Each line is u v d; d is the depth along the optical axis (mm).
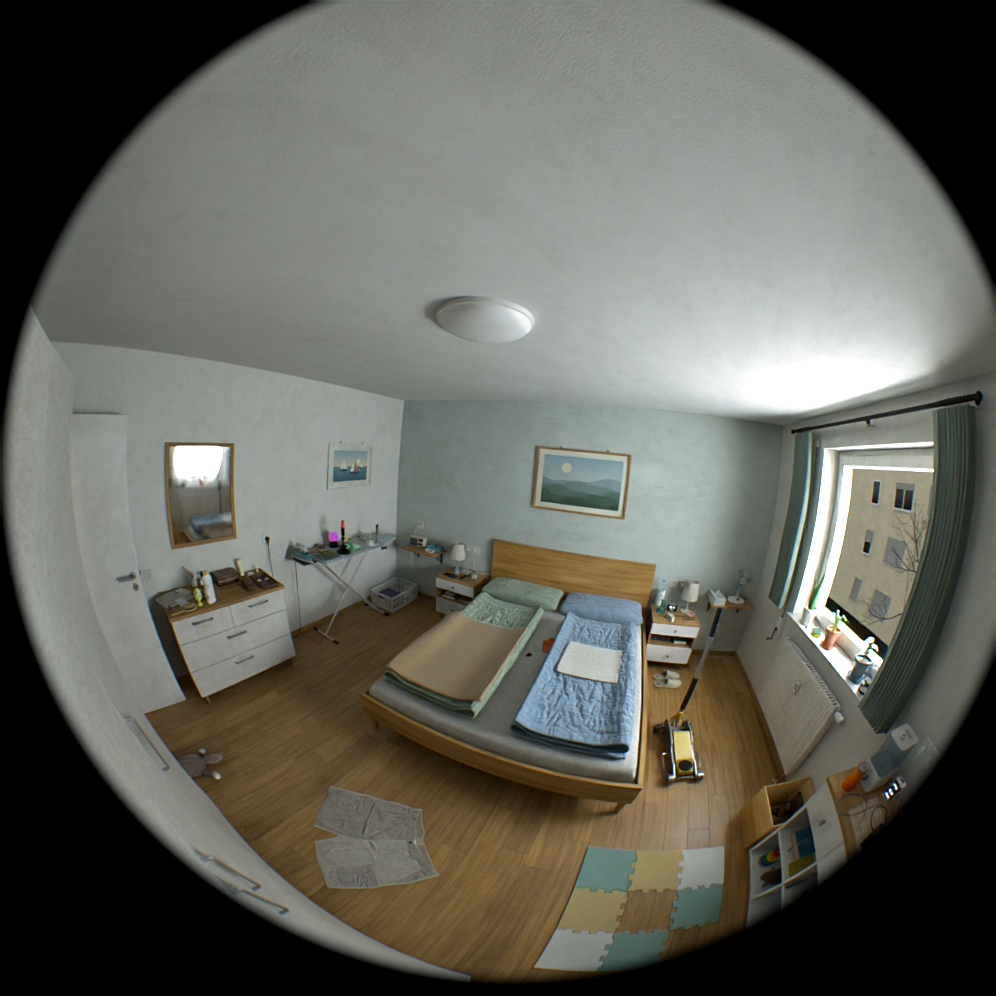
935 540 390
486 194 465
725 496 2546
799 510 1734
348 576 3057
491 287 890
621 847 712
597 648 1966
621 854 658
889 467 920
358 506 3176
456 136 304
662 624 2402
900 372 549
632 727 1282
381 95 187
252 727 1094
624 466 2870
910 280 187
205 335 1012
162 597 1062
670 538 2740
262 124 148
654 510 2790
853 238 235
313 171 320
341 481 2910
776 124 120
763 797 624
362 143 285
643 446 2810
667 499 2745
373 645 2520
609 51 109
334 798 856
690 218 434
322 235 543
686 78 118
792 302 577
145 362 937
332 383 2616
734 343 984
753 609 2380
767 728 1305
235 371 1679
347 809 812
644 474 2815
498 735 1247
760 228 375
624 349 1331
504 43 113
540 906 364
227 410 1675
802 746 776
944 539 331
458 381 2427
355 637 2576
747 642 2283
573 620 2358
